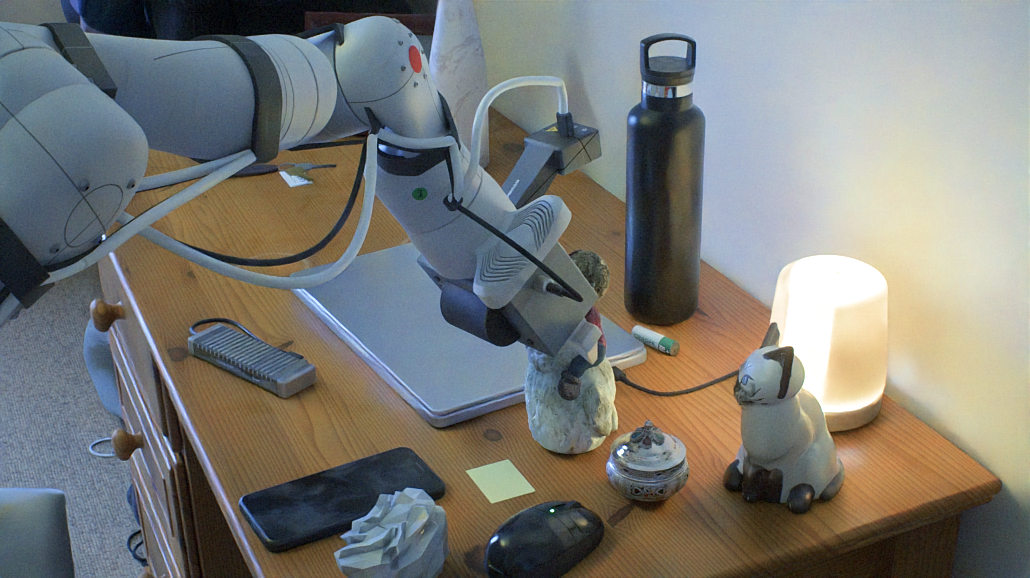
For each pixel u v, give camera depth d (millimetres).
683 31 1485
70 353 2903
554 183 1692
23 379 2805
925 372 1215
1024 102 1038
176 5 1993
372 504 1077
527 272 982
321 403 1235
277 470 1139
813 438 1081
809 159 1318
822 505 1083
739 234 1461
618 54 1631
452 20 1650
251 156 783
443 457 1155
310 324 1371
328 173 1733
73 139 608
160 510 1712
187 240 1557
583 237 1548
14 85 611
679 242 1314
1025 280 1075
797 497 1072
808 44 1283
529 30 1847
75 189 615
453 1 1643
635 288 1345
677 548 1038
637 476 1073
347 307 1361
